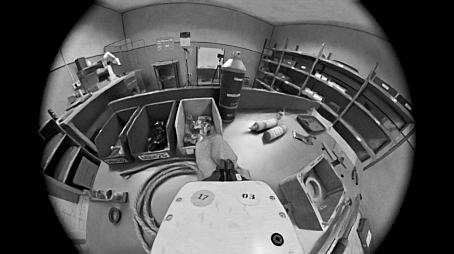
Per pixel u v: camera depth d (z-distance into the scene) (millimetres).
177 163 179
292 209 126
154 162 172
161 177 155
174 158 190
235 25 1736
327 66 1054
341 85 858
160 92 231
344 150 323
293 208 126
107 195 77
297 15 828
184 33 1601
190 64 2385
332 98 1202
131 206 103
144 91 1823
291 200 133
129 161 156
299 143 298
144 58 1673
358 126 778
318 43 1002
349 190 158
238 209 52
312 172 189
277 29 1769
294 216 120
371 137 544
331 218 69
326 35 743
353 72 509
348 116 949
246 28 1847
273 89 2376
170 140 181
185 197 63
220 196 66
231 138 269
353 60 530
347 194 149
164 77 2205
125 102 197
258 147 259
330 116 1327
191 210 50
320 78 1134
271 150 257
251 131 303
